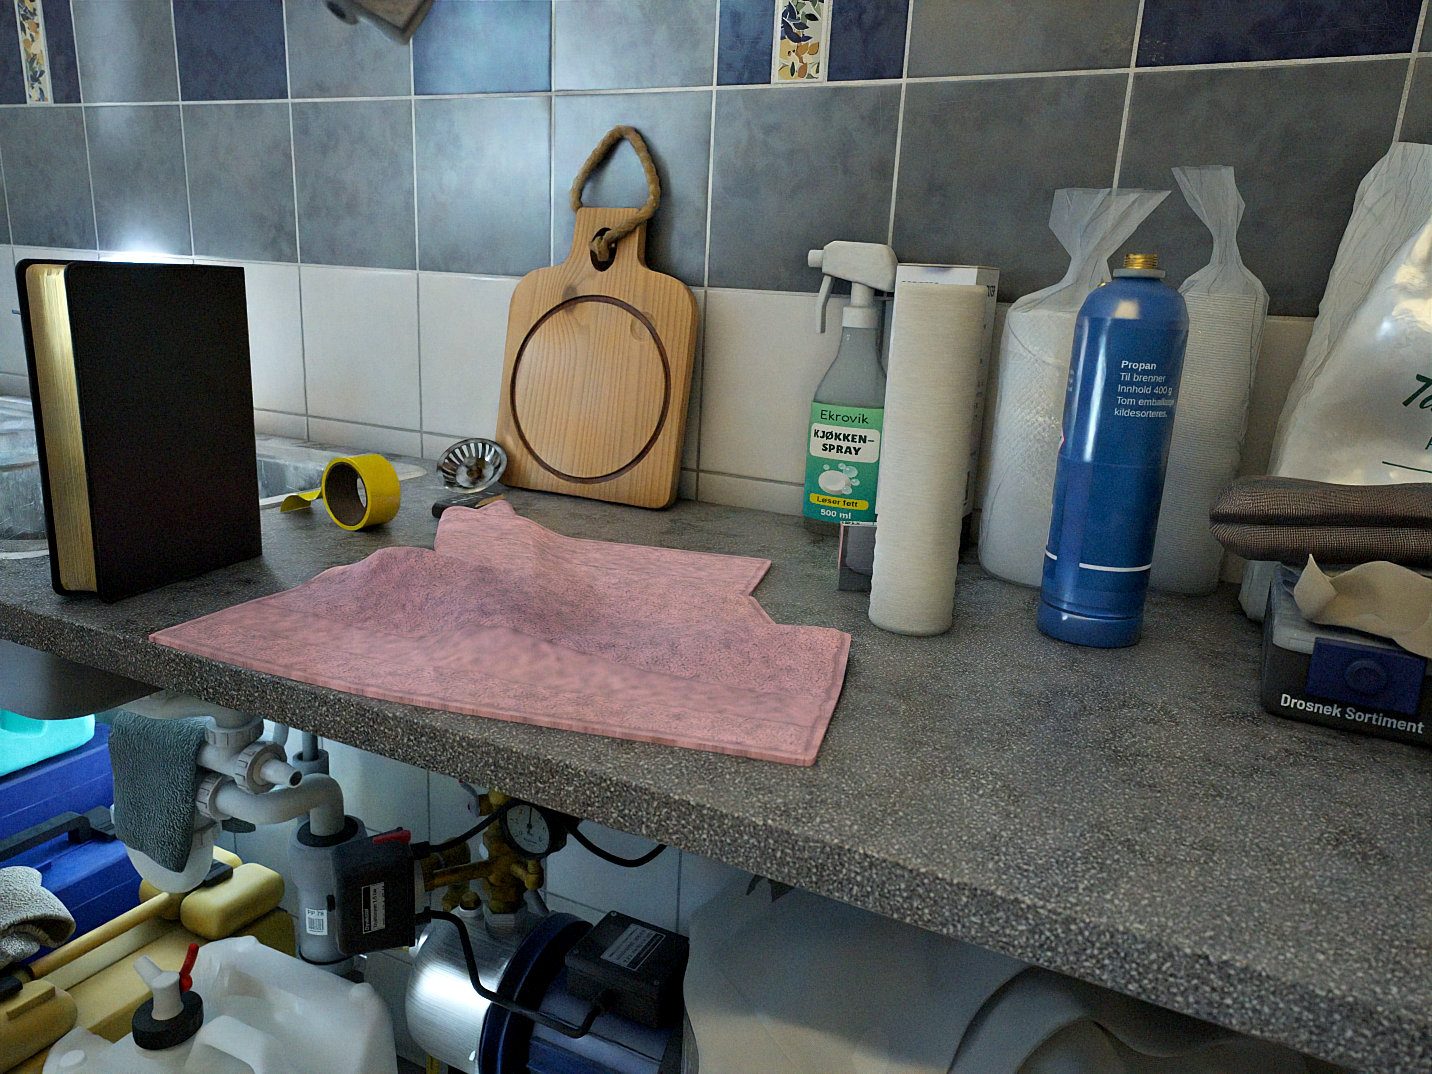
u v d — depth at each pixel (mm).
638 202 1132
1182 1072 629
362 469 949
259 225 1389
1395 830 515
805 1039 637
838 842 477
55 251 1584
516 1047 1033
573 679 633
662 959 1019
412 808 1479
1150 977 424
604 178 1145
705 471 1163
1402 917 443
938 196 990
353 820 1330
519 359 1180
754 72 1046
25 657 916
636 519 1068
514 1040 1030
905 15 972
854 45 998
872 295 992
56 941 1315
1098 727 615
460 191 1234
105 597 740
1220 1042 625
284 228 1370
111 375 723
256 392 1454
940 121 976
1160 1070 624
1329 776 569
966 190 977
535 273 1164
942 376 710
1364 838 506
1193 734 613
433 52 1213
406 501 1099
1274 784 556
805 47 1018
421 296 1291
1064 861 471
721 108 1069
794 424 1101
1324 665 612
